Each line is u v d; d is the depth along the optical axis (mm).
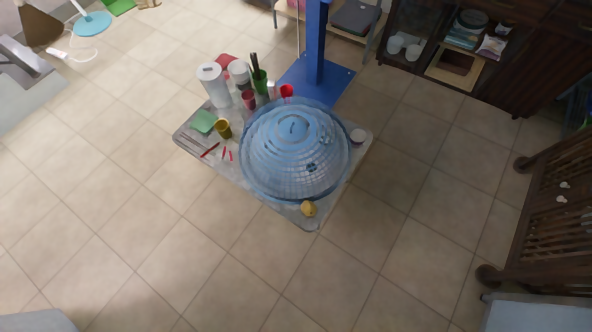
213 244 1524
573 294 997
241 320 1339
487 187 1578
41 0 2414
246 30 2389
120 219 1630
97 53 2371
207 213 1612
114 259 1519
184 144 1303
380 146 1752
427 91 1940
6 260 1556
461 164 1657
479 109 1839
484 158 1666
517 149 1680
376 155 1723
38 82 2024
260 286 1406
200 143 1307
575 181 1125
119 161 1826
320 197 1125
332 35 2286
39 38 2368
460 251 1424
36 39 2364
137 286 1444
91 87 2177
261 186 1153
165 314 1373
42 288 1471
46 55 2402
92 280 1474
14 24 2344
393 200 1577
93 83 2197
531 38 1334
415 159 1693
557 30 1251
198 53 2287
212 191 1678
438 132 1774
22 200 1733
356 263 1429
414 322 1289
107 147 1887
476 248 1426
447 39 1631
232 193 1663
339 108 1918
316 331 1297
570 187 1119
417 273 1388
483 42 1599
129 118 1998
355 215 1550
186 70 2199
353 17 1961
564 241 1011
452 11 1462
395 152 1725
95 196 1713
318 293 1374
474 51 1601
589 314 782
